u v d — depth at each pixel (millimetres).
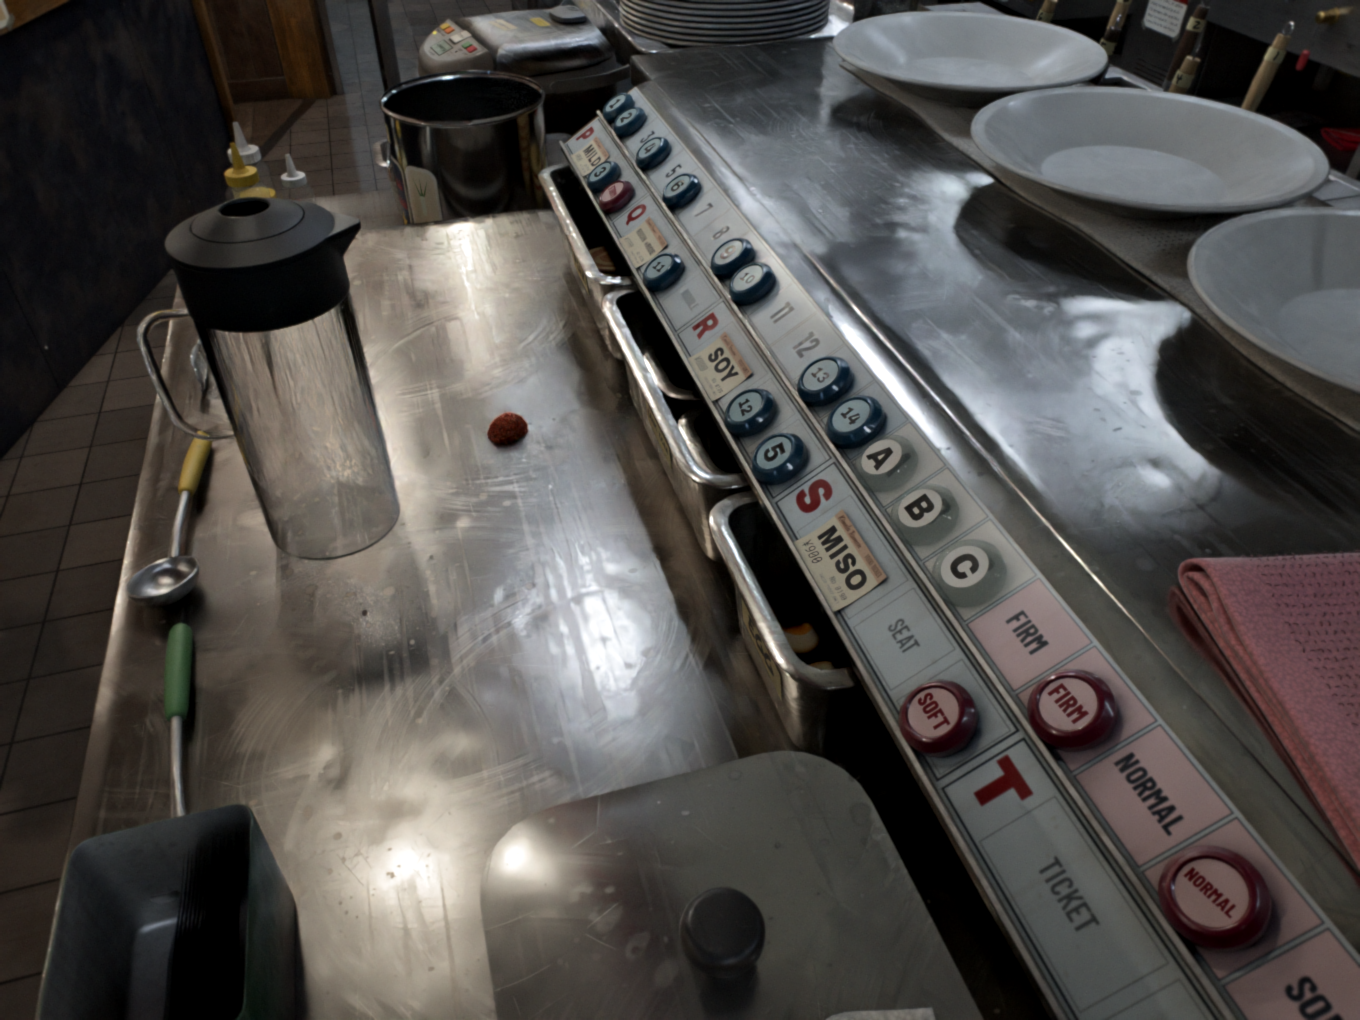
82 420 2450
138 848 485
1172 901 374
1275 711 417
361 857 556
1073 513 524
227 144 3440
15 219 2367
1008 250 765
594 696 645
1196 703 427
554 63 1732
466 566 739
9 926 1456
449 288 1076
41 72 2456
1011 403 603
